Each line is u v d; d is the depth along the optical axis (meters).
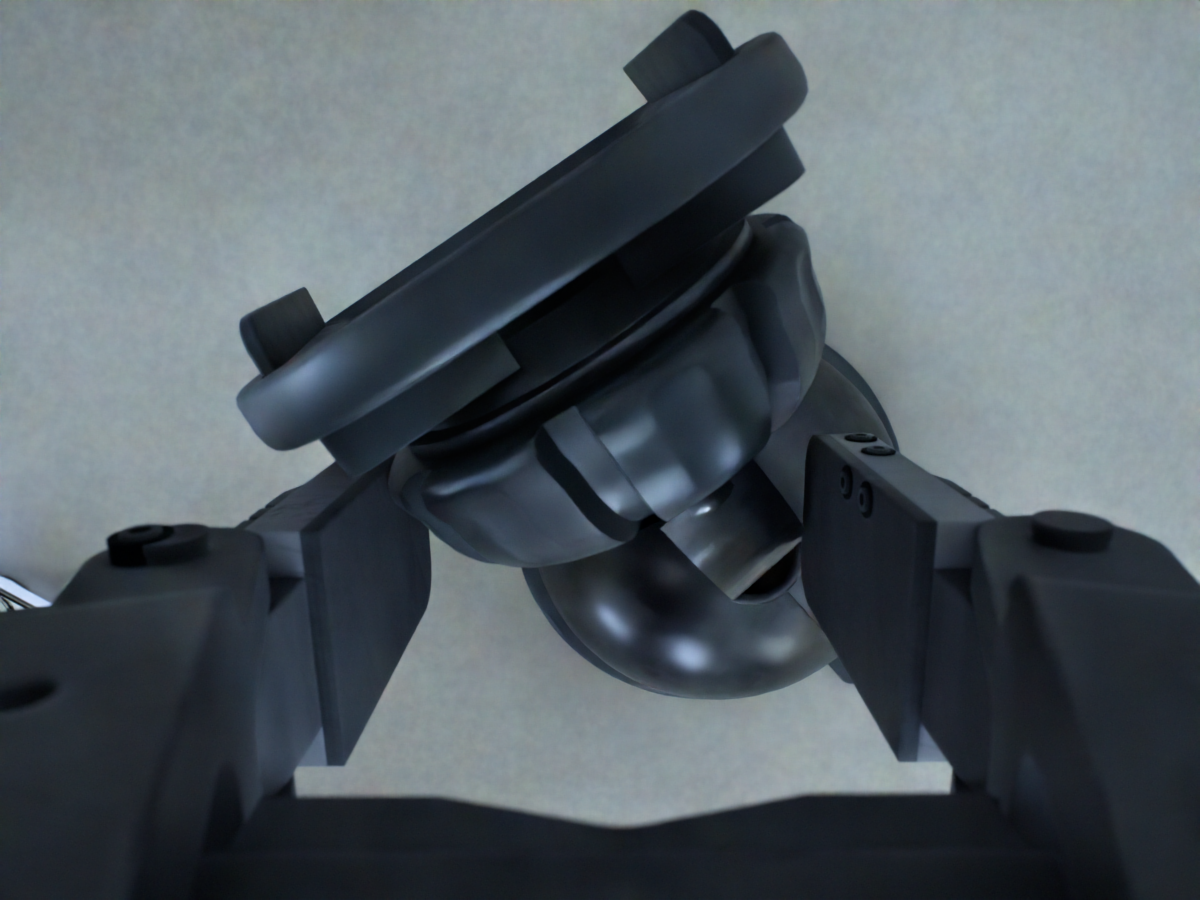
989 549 0.056
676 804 0.172
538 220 0.058
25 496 0.158
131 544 0.056
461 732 0.168
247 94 0.150
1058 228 0.160
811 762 0.172
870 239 0.158
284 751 0.063
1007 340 0.162
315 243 0.154
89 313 0.154
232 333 0.155
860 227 0.158
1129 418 0.165
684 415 0.065
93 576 0.055
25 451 0.157
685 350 0.063
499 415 0.068
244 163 0.151
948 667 0.063
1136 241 0.161
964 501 0.070
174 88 0.149
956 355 0.162
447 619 0.165
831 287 0.159
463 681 0.167
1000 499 0.166
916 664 0.068
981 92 0.155
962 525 0.065
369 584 0.080
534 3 0.150
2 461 0.157
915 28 0.153
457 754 0.169
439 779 0.169
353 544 0.075
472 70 0.151
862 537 0.079
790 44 0.153
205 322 0.155
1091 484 0.167
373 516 0.081
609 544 0.072
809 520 0.101
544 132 0.153
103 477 0.158
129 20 0.147
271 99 0.150
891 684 0.072
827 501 0.092
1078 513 0.058
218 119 0.150
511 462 0.065
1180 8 0.155
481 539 0.073
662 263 0.067
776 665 0.141
